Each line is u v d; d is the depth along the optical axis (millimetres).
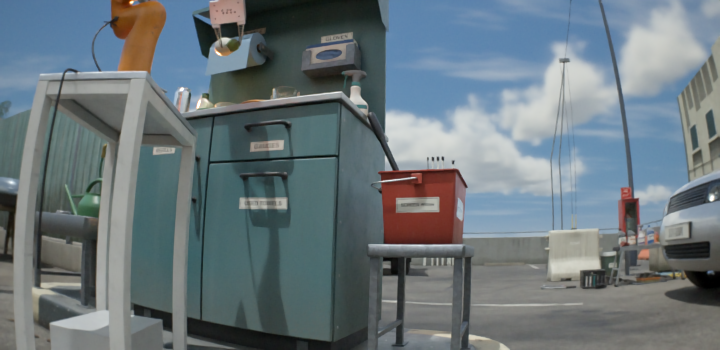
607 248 15355
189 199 1157
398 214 1171
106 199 1105
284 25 1950
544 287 5104
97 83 744
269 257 1199
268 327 1157
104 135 1058
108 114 977
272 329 1151
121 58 956
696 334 1445
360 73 1652
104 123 1056
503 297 4198
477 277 8133
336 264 1155
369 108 1714
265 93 1900
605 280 4751
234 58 1790
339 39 1829
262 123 1251
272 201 1231
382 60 1740
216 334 1287
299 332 1123
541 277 7238
